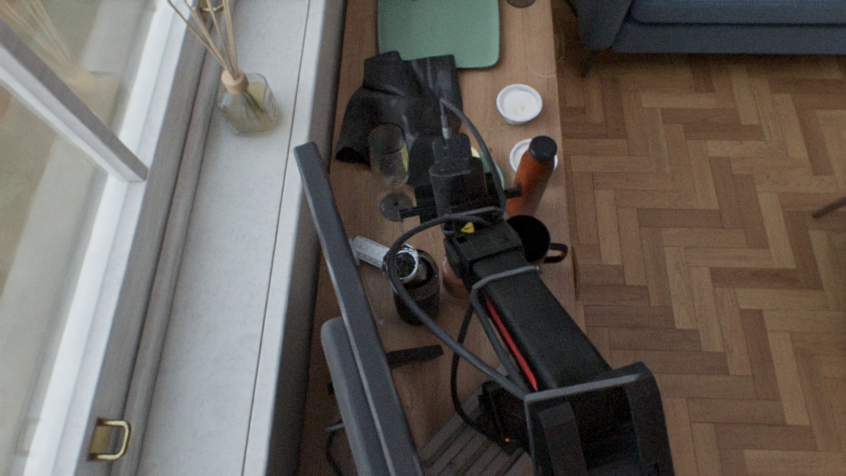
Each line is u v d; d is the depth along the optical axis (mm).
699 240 1747
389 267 436
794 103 1938
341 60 1168
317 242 966
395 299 764
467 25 1073
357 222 919
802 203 1787
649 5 1604
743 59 2018
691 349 1614
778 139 1883
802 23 1687
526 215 805
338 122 997
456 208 576
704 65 2012
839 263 1705
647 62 2023
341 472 770
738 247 1734
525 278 483
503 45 1057
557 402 354
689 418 1541
